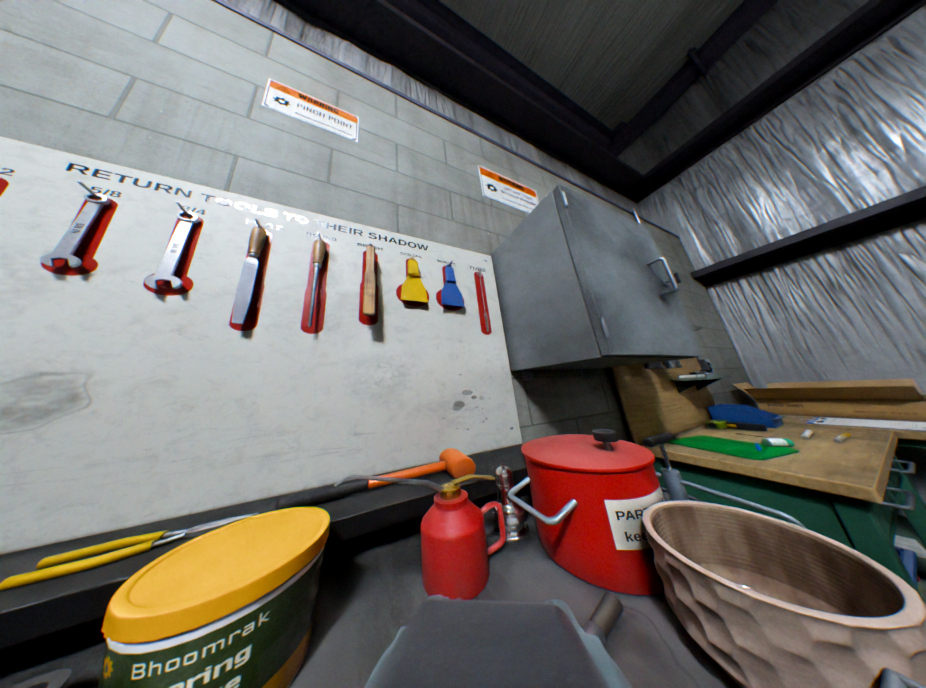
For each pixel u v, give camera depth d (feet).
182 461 1.199
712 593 0.509
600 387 2.975
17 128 1.372
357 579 0.868
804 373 4.841
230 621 0.487
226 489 1.235
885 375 4.098
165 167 1.641
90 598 0.657
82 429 1.096
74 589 0.709
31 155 1.319
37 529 0.967
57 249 1.209
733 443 2.564
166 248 1.449
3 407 1.023
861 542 1.550
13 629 0.597
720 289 6.021
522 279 2.265
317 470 1.426
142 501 1.105
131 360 1.234
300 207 1.984
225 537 0.697
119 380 1.194
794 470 1.822
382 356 1.824
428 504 1.106
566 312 1.761
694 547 0.769
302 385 1.532
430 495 1.122
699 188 6.387
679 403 3.496
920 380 3.844
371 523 0.988
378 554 0.996
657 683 0.521
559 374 2.721
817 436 2.664
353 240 2.038
